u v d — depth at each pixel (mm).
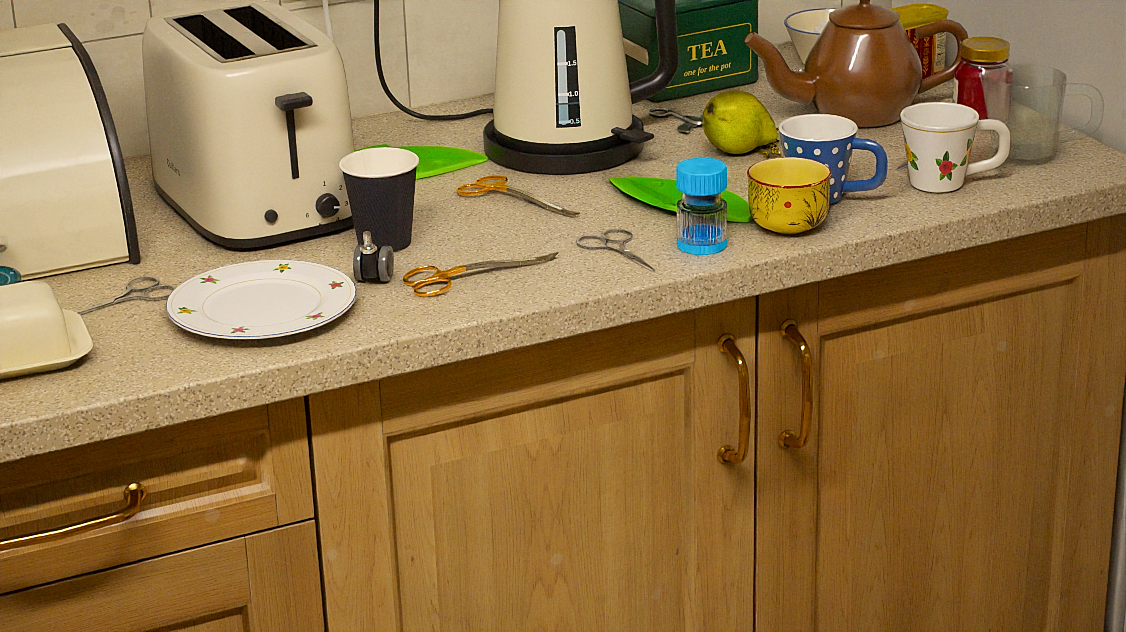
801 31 2656
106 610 2019
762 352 2231
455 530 2153
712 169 2141
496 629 2219
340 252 2199
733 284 2143
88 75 2205
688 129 2491
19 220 2133
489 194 2334
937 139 2259
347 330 2027
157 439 1976
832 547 2377
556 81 2354
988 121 2287
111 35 2418
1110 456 2499
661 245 2191
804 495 2326
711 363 2209
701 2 2567
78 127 2168
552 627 2249
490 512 2163
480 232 2237
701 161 2162
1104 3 2399
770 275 2159
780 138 2268
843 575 2395
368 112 2585
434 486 2123
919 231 2218
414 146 2450
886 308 2279
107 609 2019
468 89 2629
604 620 2275
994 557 2481
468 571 2178
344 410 2048
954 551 2451
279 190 2189
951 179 2287
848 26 2451
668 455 2235
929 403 2354
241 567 2063
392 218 2173
